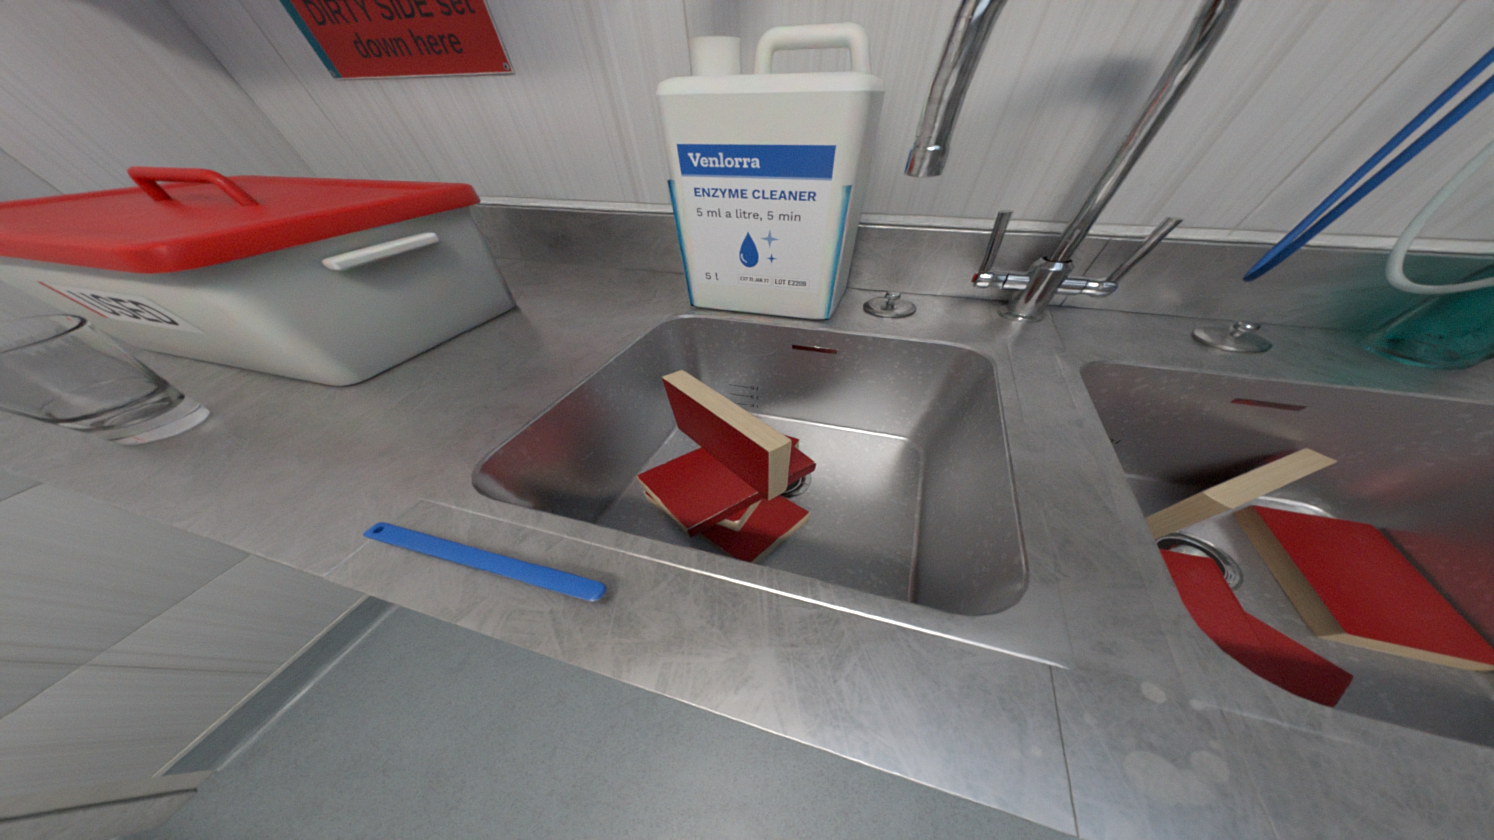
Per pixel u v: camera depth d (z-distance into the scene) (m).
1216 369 0.390
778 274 0.448
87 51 0.471
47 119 0.461
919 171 0.259
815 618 0.211
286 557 0.244
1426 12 0.284
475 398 0.372
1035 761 0.164
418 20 0.450
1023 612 0.211
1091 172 0.405
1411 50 0.299
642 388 0.497
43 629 0.557
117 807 0.666
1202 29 0.277
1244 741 0.168
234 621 0.747
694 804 0.738
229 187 0.350
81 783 0.631
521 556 0.242
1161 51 0.330
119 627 0.621
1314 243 0.400
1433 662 0.348
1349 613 0.360
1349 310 0.432
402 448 0.319
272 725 0.841
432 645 0.961
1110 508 0.263
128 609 0.624
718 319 0.502
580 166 0.542
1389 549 0.409
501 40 0.445
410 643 0.965
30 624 0.547
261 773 0.781
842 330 0.467
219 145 0.577
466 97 0.507
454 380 0.396
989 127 0.397
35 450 0.324
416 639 0.972
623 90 0.455
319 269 0.335
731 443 0.386
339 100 0.556
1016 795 0.157
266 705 0.835
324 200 0.377
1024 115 0.383
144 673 0.659
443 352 0.441
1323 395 0.377
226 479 0.296
